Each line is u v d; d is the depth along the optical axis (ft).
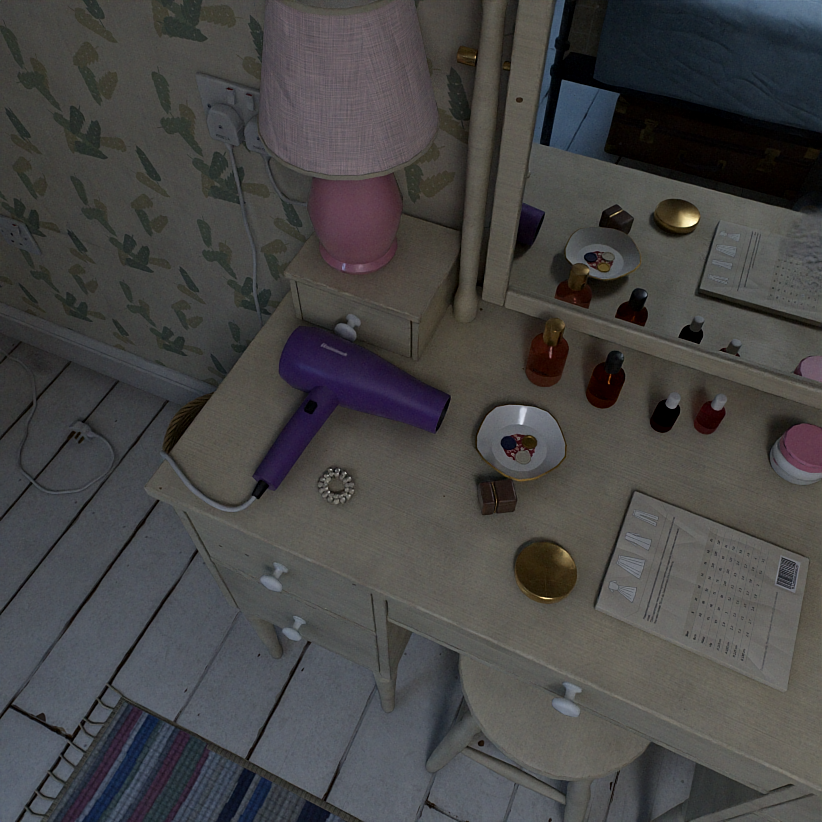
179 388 5.895
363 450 2.994
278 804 4.490
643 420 3.078
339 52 2.244
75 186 4.432
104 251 4.868
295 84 2.346
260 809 4.476
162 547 5.432
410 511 2.841
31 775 4.599
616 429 3.053
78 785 4.553
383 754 4.656
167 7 3.130
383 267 3.145
